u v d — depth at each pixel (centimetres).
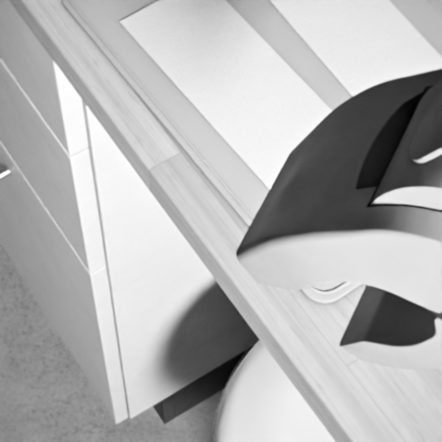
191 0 79.1
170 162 72.6
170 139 73.5
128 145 73.9
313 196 41.9
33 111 97.9
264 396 104.9
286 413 103.5
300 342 66.3
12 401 157.8
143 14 78.4
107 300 117.6
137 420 156.7
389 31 78.0
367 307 47.4
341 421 63.8
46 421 156.4
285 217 42.4
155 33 77.5
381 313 45.8
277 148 72.8
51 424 156.2
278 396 104.5
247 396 105.6
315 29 78.0
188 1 79.1
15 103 102.8
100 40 77.3
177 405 153.5
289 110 74.4
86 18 78.3
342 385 64.9
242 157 72.4
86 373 146.2
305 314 67.2
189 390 151.8
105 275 113.2
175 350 137.6
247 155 72.5
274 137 73.2
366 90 44.8
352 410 64.2
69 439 155.1
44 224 120.1
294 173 45.0
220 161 72.4
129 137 73.6
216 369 151.7
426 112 40.0
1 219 145.7
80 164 95.8
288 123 73.8
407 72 76.2
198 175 72.1
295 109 74.4
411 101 42.5
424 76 42.9
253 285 68.2
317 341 66.3
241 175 71.8
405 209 38.3
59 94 87.0
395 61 76.6
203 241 69.8
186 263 121.3
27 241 135.8
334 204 40.6
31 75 91.9
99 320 120.0
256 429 103.3
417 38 77.7
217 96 74.9
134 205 105.8
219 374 153.8
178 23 78.0
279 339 66.4
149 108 74.6
